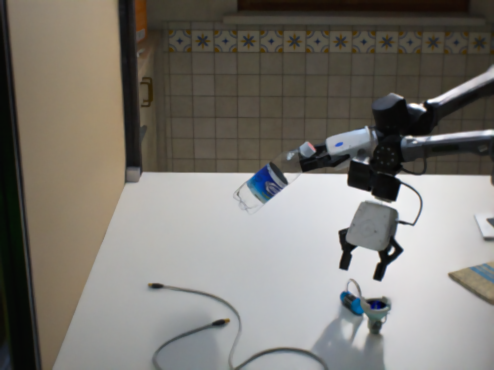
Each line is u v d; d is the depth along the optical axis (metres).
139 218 2.640
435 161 4.437
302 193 2.795
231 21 4.159
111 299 2.225
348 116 4.371
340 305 2.195
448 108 2.300
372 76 4.296
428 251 2.445
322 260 2.402
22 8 1.707
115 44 2.674
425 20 4.123
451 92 2.331
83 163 2.259
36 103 1.816
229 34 4.249
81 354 2.009
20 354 1.665
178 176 2.921
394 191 2.162
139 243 2.496
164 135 4.448
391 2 4.195
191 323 2.124
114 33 2.656
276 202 2.736
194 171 4.504
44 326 1.895
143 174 2.937
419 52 4.246
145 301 2.216
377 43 4.238
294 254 2.434
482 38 4.210
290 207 2.703
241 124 4.405
